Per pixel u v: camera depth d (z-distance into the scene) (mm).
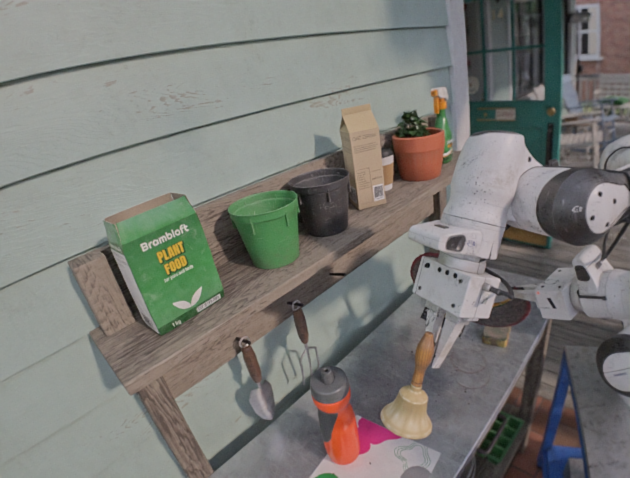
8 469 534
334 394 643
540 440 1494
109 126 571
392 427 539
